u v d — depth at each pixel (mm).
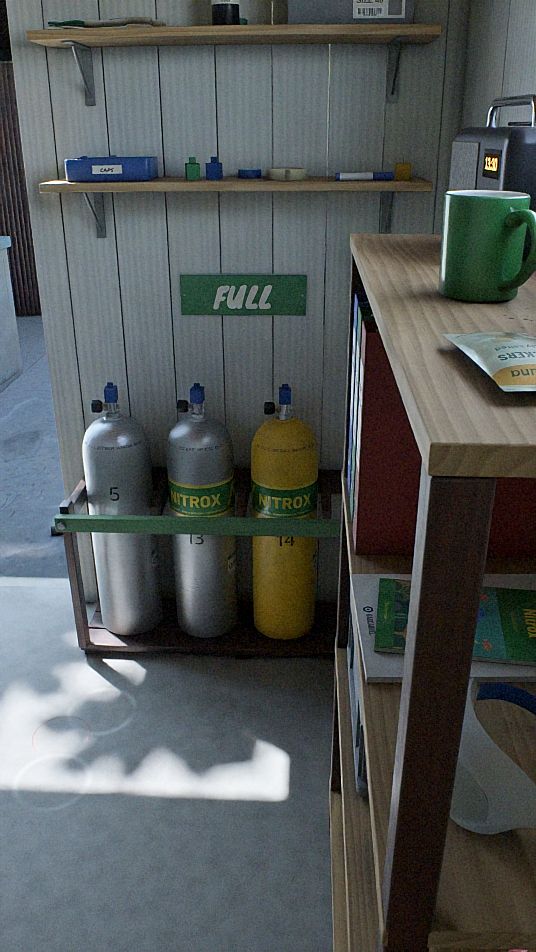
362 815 1104
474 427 420
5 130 5662
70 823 1689
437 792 504
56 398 2192
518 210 668
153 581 2232
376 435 1000
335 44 1781
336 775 1606
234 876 1567
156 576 2245
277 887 1543
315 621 2323
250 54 1799
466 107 1774
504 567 1045
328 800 1749
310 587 2204
